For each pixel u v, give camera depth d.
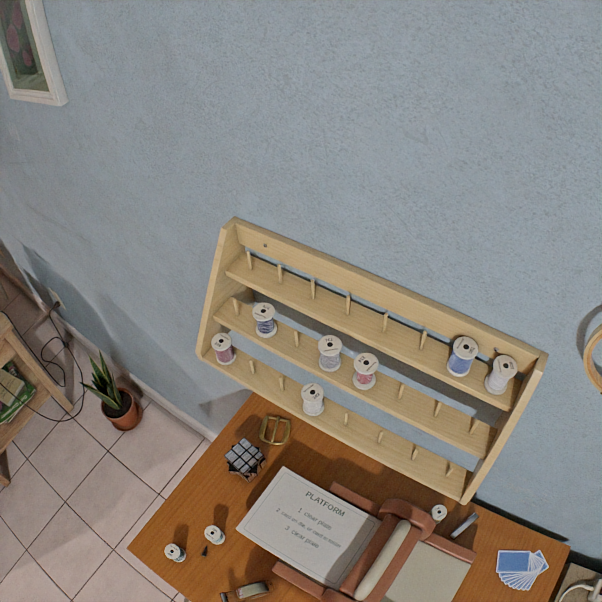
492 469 0.740
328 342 0.609
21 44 0.626
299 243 0.618
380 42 0.354
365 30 0.353
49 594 1.321
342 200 0.523
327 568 0.715
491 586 0.710
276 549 0.741
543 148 0.336
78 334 2.032
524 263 0.431
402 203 0.476
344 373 0.628
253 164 0.564
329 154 0.485
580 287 0.404
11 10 0.565
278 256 0.648
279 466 0.908
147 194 0.765
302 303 0.633
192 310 0.993
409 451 0.609
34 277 1.912
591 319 0.419
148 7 0.453
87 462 1.717
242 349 0.979
